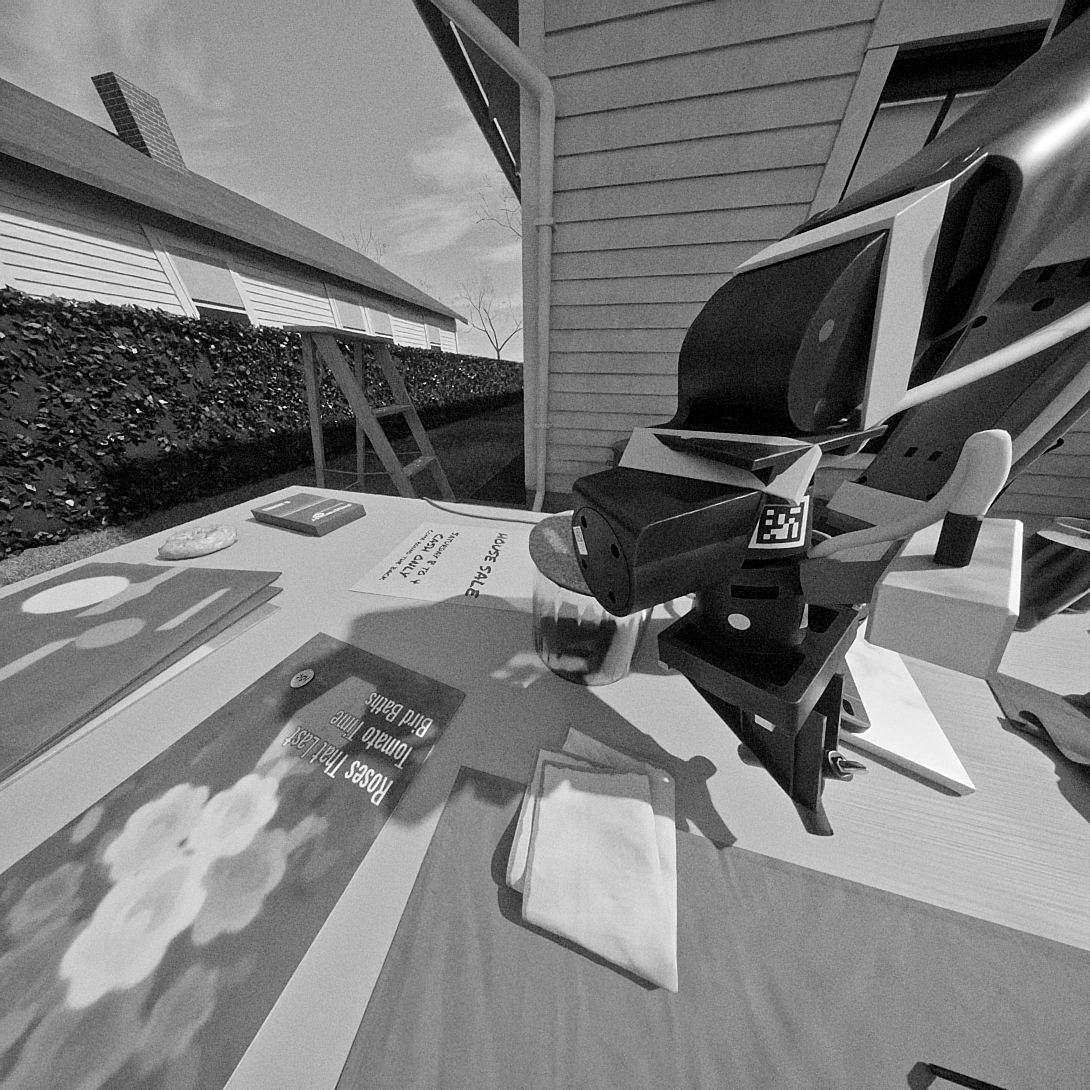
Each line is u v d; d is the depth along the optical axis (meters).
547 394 1.831
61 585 0.383
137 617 0.336
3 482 1.643
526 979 0.144
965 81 1.071
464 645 0.322
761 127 1.177
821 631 0.175
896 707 0.256
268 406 2.863
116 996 0.137
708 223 1.348
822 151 1.176
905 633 0.090
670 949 0.143
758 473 0.108
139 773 0.213
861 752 0.235
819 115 1.134
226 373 2.537
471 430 5.507
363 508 0.598
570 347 1.722
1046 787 0.217
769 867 0.179
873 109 1.095
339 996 0.140
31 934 0.152
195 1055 0.126
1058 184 0.082
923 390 0.110
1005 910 0.166
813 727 0.149
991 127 0.088
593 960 0.149
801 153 1.190
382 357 1.437
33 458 1.721
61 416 1.793
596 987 0.143
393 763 0.220
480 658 0.307
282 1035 0.132
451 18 1.087
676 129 1.228
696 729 0.249
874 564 0.113
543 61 1.207
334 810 0.196
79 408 1.830
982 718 0.260
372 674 0.285
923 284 0.090
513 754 0.230
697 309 1.513
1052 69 0.092
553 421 1.968
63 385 1.786
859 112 1.104
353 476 3.009
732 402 0.119
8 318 1.607
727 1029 0.134
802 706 0.126
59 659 0.287
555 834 0.184
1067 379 0.159
